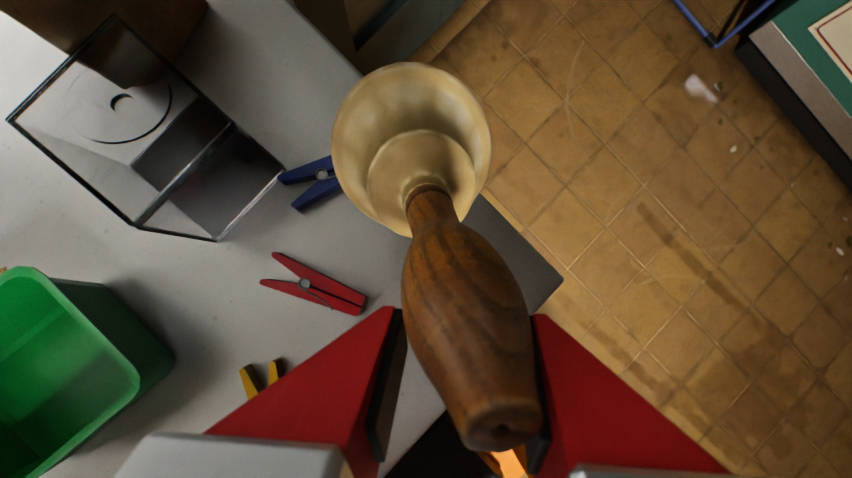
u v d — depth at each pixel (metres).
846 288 1.296
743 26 1.131
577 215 1.178
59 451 0.202
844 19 0.931
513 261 0.278
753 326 1.261
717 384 1.253
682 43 1.197
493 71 1.132
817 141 1.237
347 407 0.055
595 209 1.184
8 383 0.242
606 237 1.191
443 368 0.055
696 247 1.227
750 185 1.242
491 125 1.137
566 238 1.176
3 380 0.242
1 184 0.239
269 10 0.253
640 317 1.214
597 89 1.171
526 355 0.055
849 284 1.297
